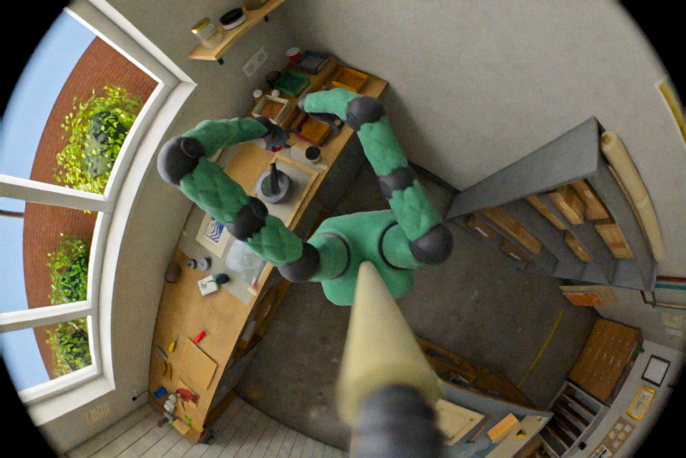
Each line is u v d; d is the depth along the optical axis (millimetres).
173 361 978
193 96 608
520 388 1578
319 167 934
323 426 1762
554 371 1528
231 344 943
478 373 1439
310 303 1821
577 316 1536
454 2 336
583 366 1279
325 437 1753
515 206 943
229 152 980
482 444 786
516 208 942
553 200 631
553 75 343
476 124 863
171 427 954
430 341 1719
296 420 1788
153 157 597
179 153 278
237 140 468
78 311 460
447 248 481
